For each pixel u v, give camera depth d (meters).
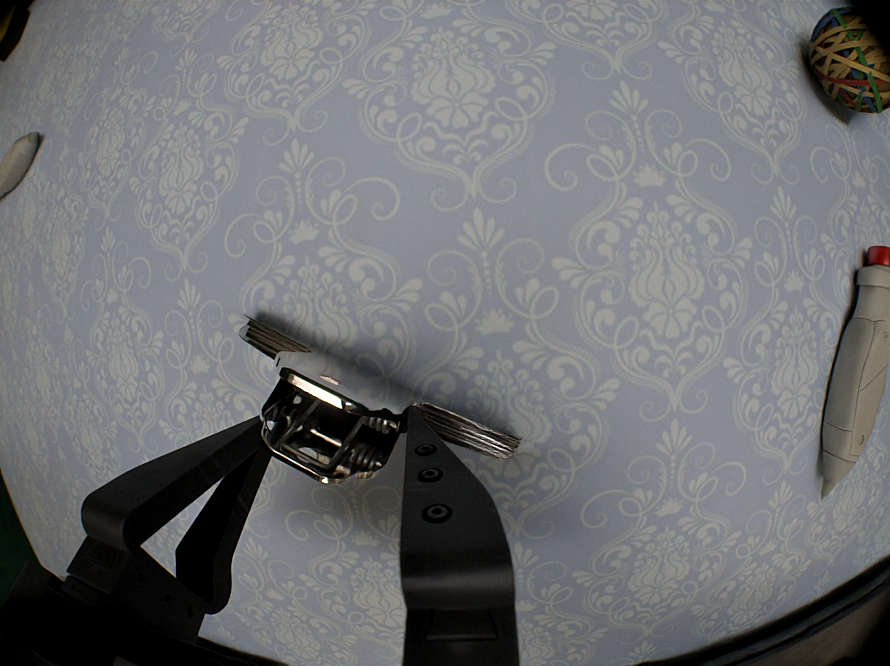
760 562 0.149
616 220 0.146
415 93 0.153
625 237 0.146
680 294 0.145
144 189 0.182
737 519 0.150
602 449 0.158
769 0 0.107
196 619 0.074
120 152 0.184
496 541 0.058
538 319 0.157
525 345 0.159
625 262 0.148
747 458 0.146
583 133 0.143
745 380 0.143
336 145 0.161
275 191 0.168
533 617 0.174
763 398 0.142
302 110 0.162
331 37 0.154
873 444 0.127
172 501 0.076
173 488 0.077
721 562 0.153
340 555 0.187
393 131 0.156
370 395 0.111
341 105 0.158
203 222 0.177
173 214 0.180
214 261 0.178
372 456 0.124
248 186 0.170
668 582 0.160
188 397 0.191
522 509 0.167
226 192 0.173
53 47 0.195
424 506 0.071
